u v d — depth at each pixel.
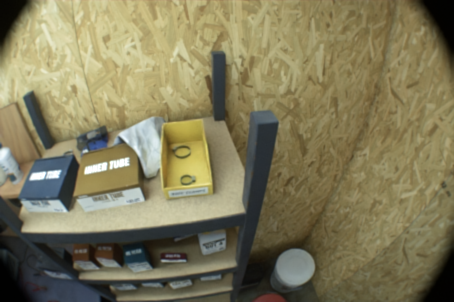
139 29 0.512
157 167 0.536
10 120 0.507
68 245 0.988
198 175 0.528
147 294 0.870
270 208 1.235
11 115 0.499
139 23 0.501
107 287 1.344
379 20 0.602
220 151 0.601
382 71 0.771
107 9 0.444
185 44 0.577
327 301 1.367
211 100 0.718
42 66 0.471
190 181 0.502
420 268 0.574
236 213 0.455
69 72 0.522
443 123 0.494
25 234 0.362
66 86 0.546
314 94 0.788
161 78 0.628
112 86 0.599
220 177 0.531
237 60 0.645
